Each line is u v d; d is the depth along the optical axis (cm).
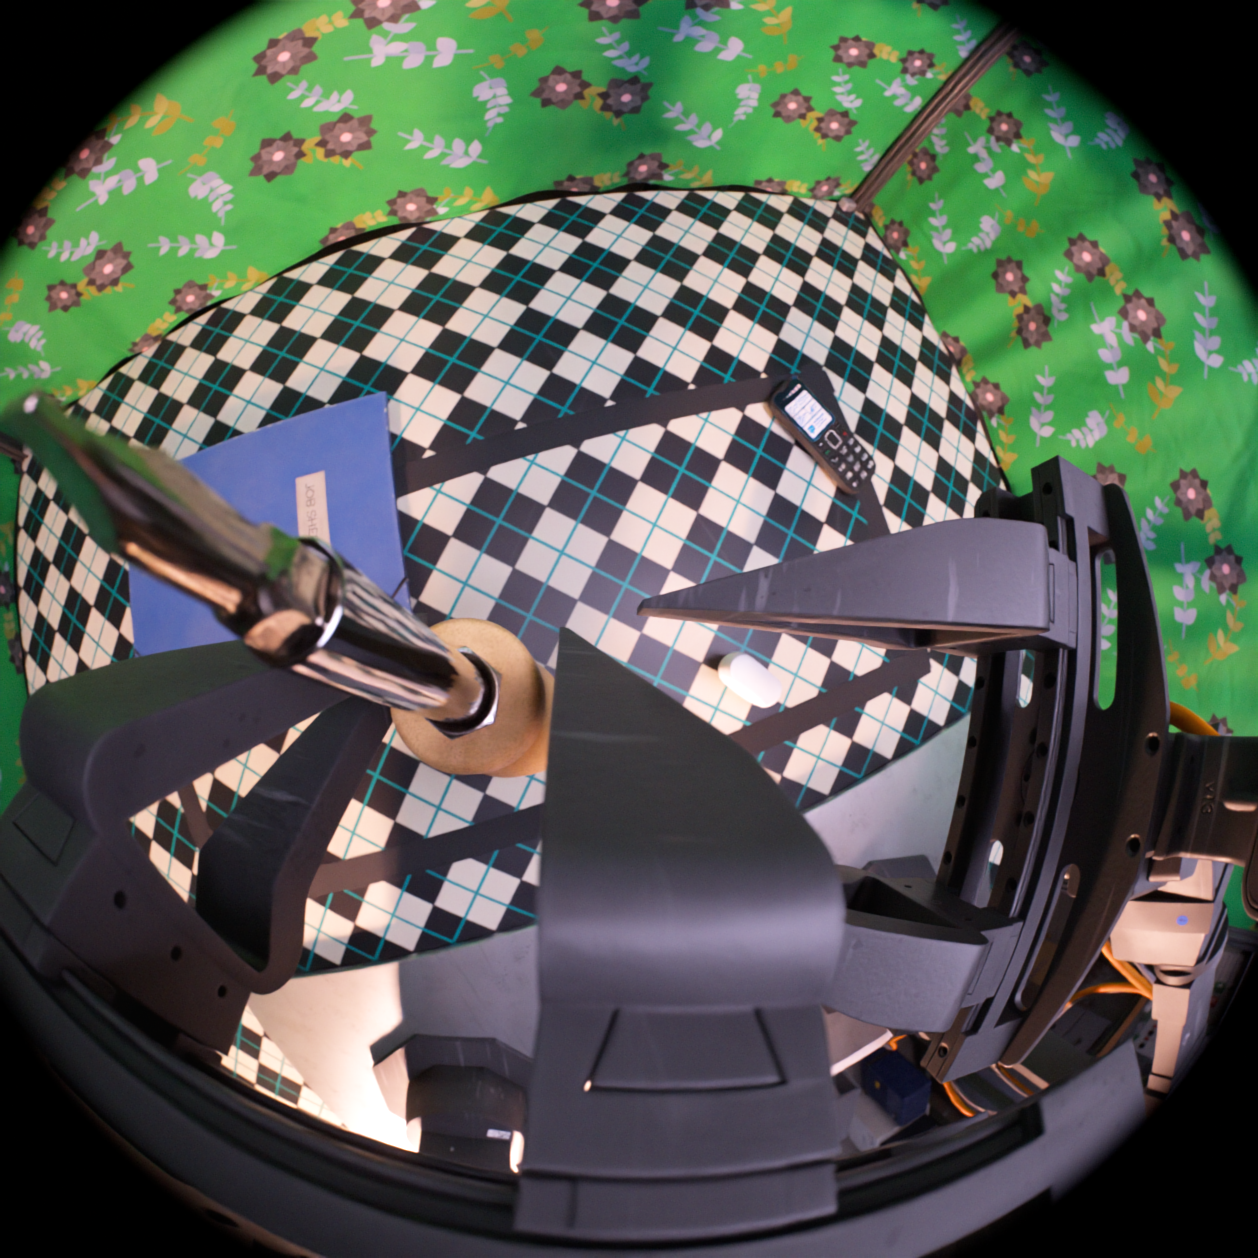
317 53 14.8
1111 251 23.1
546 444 44.0
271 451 38.6
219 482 37.5
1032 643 8.2
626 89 30.7
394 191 37.1
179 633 36.1
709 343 47.6
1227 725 24.9
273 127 20.7
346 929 38.1
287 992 35.1
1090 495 8.2
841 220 53.5
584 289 45.6
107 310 26.2
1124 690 7.3
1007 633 8.0
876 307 52.6
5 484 27.8
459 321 43.2
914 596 7.5
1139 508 35.0
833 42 22.8
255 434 38.4
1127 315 25.8
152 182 16.8
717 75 29.5
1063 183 22.9
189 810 35.8
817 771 46.9
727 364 47.8
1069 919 6.9
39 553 32.2
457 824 40.9
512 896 41.2
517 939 40.0
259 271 37.5
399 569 40.5
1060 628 7.5
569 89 30.1
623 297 46.3
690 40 24.5
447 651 6.1
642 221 47.5
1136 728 6.7
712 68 28.5
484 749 7.9
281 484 38.8
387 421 40.8
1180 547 30.1
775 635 46.8
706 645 45.5
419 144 31.2
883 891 10.0
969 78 20.7
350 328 41.2
